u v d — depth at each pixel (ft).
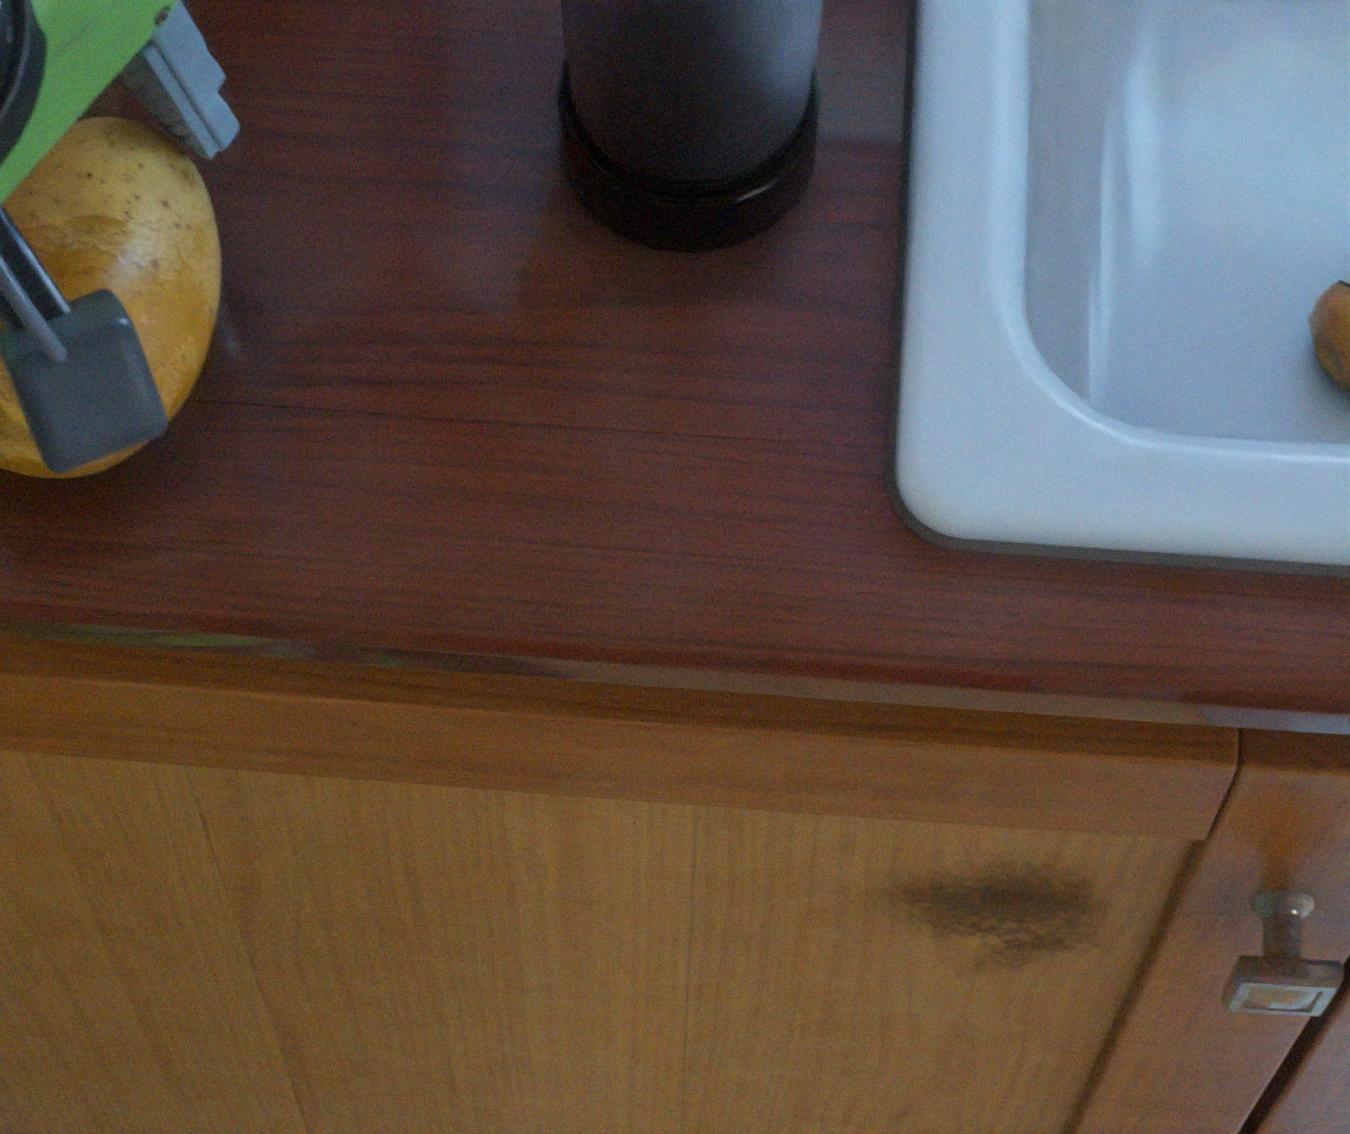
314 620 2.578
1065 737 2.929
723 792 3.078
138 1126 4.481
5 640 3.013
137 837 3.421
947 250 2.639
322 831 3.347
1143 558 2.554
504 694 2.970
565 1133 4.291
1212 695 2.528
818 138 2.725
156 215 2.522
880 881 3.322
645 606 2.560
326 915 3.584
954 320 2.613
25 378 2.026
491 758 3.058
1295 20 3.481
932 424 2.577
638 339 2.656
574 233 2.698
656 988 3.702
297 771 3.138
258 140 2.747
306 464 2.623
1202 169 3.410
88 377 2.035
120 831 3.410
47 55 2.153
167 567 2.592
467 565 2.581
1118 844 3.169
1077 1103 3.963
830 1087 3.990
